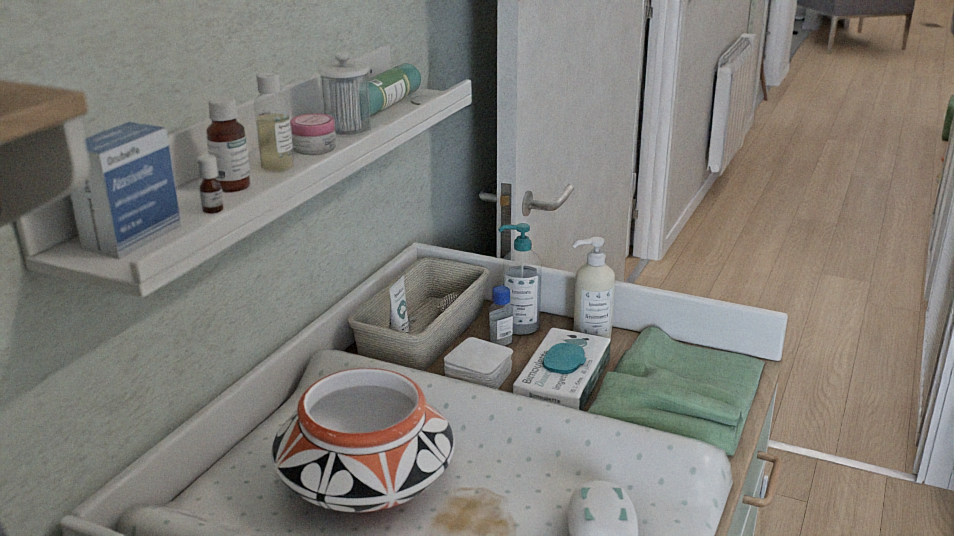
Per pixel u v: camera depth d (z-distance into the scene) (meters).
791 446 2.854
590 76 2.137
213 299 1.356
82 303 1.131
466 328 1.723
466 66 1.980
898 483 2.698
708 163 4.552
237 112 1.309
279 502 1.251
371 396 1.354
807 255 4.082
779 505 2.617
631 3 2.370
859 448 2.847
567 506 1.239
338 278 1.662
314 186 1.234
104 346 1.177
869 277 3.886
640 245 4.050
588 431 1.324
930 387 2.674
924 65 7.085
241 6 1.297
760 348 1.618
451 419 1.391
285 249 1.497
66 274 1.018
